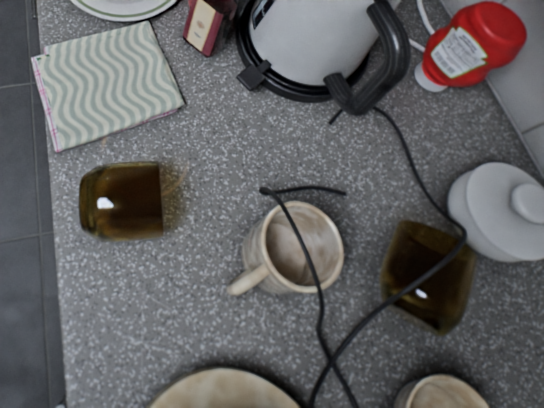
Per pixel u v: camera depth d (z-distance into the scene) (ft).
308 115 2.134
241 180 1.968
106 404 1.570
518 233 1.698
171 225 1.862
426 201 1.974
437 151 2.088
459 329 1.746
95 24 2.301
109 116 2.034
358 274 1.817
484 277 1.841
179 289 1.752
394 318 1.750
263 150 2.039
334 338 1.706
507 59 1.856
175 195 1.921
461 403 1.544
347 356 1.681
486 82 2.280
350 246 1.866
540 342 1.742
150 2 2.332
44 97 2.084
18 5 5.782
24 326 4.133
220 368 1.552
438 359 1.694
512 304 1.800
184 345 1.666
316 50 1.905
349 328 1.725
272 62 2.095
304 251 1.501
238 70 2.225
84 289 1.733
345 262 1.836
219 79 2.195
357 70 2.200
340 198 1.957
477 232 1.745
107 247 1.808
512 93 2.164
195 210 1.896
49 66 2.143
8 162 4.829
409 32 2.397
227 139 2.053
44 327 4.139
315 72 2.011
